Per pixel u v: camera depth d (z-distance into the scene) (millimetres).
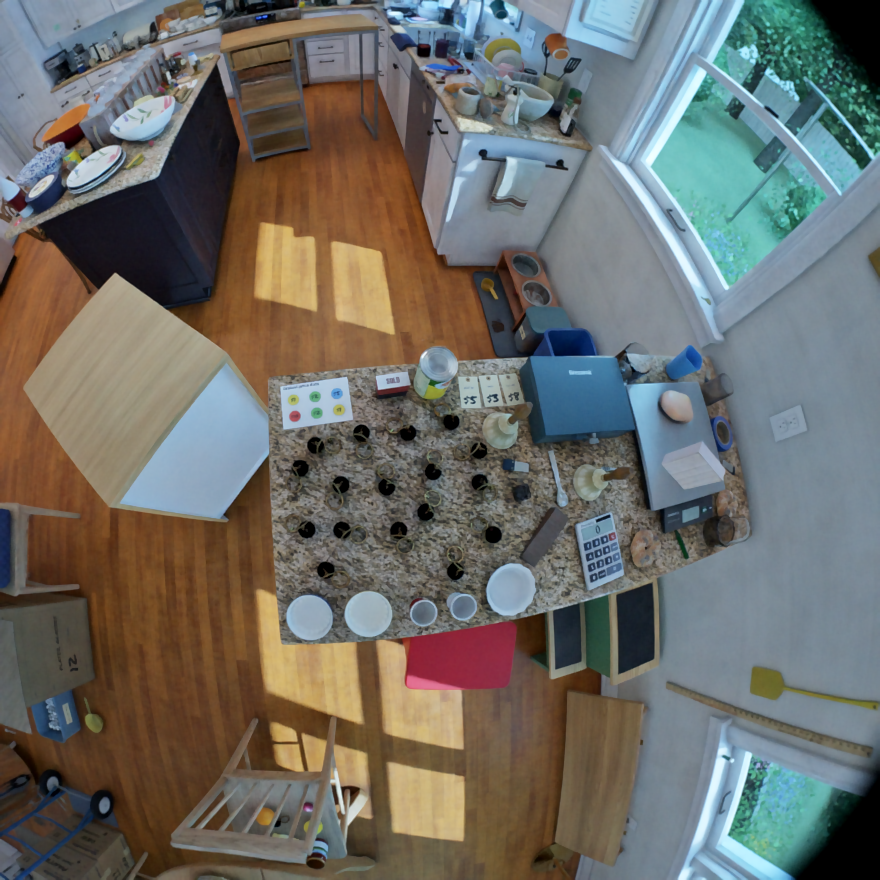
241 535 1574
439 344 1808
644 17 438
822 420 407
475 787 1178
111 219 1250
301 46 2243
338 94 2666
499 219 1588
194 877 515
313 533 676
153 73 1291
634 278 1090
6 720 688
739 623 625
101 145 1115
